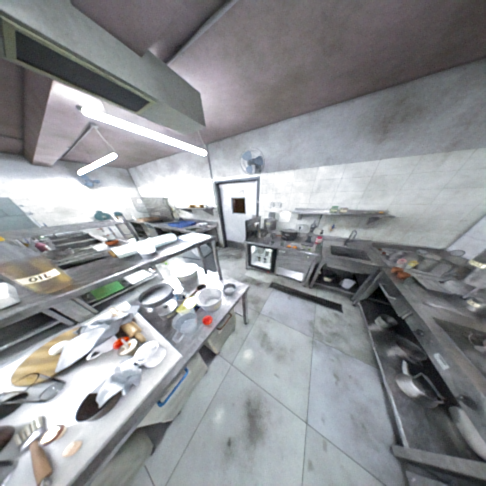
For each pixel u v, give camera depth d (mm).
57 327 1376
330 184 1617
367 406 825
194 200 3054
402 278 1046
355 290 1615
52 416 403
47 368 495
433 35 730
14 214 1261
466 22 677
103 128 1622
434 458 516
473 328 657
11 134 1724
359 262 1330
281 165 1775
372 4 607
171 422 780
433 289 910
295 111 1366
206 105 1251
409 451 599
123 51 607
